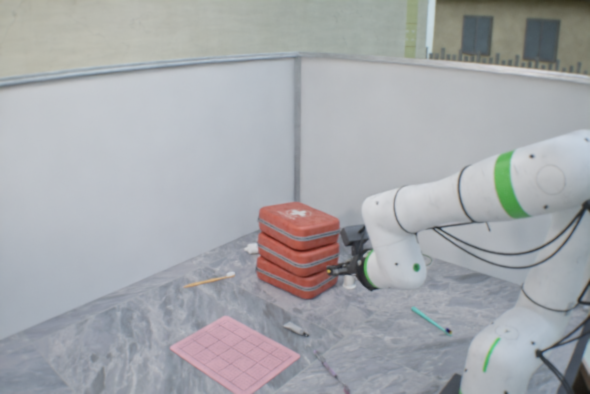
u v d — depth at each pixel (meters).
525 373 0.861
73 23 1.294
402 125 1.750
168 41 1.559
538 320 0.936
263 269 1.612
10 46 1.175
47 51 1.258
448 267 1.734
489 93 1.499
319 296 1.552
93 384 1.135
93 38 1.355
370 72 1.777
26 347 1.257
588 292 1.422
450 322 1.403
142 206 1.574
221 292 1.571
